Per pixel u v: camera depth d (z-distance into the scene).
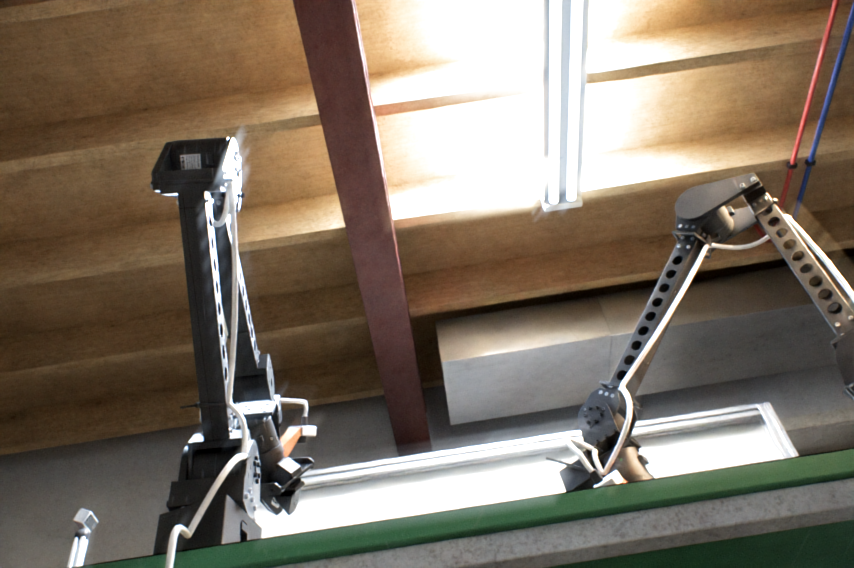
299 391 2.981
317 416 3.108
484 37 2.213
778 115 2.523
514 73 2.167
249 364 1.180
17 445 2.926
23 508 2.928
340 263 2.733
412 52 2.218
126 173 2.379
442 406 3.082
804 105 2.508
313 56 1.786
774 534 0.850
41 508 2.919
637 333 1.202
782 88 2.453
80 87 2.171
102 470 3.020
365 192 2.068
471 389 2.699
